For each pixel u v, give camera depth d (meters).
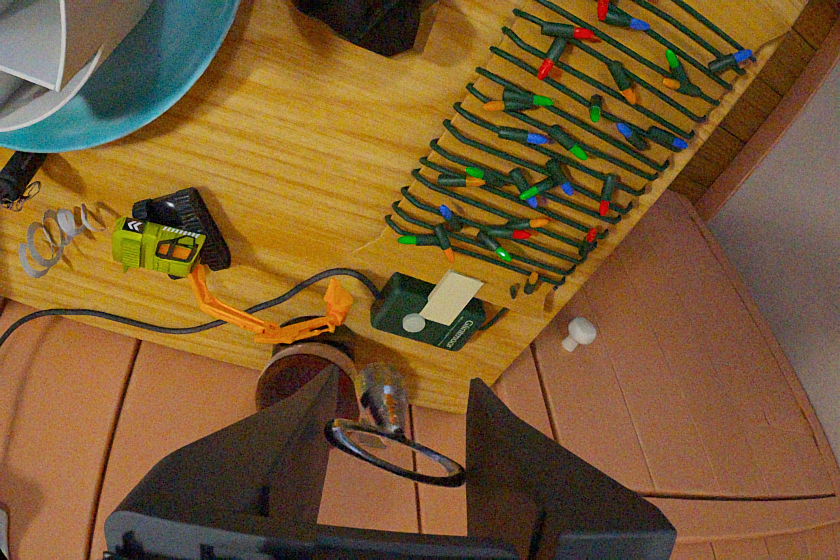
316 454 0.125
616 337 0.734
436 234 0.337
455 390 0.497
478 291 0.388
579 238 0.362
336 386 0.150
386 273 0.394
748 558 0.561
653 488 0.560
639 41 0.272
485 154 0.314
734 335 0.924
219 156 0.319
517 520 0.096
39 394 0.353
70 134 0.274
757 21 0.264
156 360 0.424
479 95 0.283
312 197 0.346
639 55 0.268
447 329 0.404
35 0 0.177
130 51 0.263
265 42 0.276
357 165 0.333
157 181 0.326
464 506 0.462
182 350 0.434
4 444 0.311
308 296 0.403
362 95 0.303
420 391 0.494
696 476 0.606
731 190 1.268
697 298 0.953
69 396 0.365
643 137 0.313
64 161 0.308
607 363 0.682
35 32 0.166
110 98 0.276
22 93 0.230
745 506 0.605
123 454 0.358
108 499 0.330
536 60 0.277
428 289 0.392
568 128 0.306
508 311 0.432
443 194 0.330
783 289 1.075
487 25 0.281
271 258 0.376
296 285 0.395
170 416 0.397
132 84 0.274
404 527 0.424
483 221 0.346
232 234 0.359
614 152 0.319
